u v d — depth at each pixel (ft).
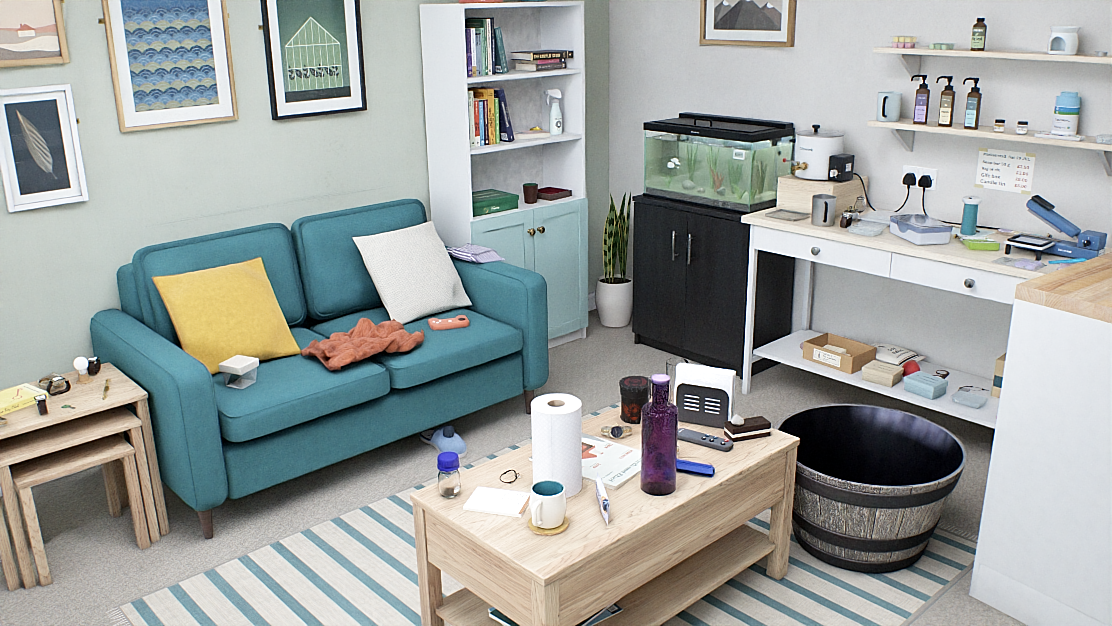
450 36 12.702
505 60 13.399
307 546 9.664
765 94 13.722
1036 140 10.462
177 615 8.566
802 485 8.922
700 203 13.626
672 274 14.179
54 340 10.808
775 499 8.597
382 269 11.844
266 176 12.165
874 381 11.956
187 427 9.160
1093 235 9.969
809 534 9.189
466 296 12.606
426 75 13.307
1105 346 7.176
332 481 10.998
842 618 8.373
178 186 11.409
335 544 9.695
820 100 13.072
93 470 11.317
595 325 16.086
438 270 12.249
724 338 13.700
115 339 10.175
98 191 10.780
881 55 12.247
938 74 11.736
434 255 12.316
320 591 8.913
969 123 11.105
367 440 10.750
